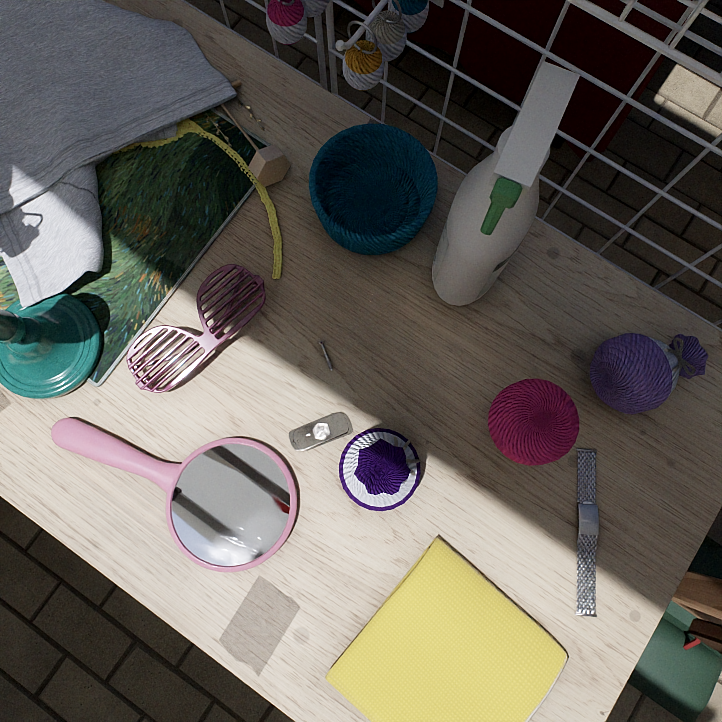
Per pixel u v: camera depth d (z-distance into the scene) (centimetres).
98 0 58.6
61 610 121.4
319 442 53.4
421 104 63.3
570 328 56.0
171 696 118.2
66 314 54.8
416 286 56.8
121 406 54.5
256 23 149.7
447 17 116.2
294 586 51.3
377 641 49.5
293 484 52.1
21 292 55.2
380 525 52.4
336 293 56.7
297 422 54.2
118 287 56.4
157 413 54.4
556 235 57.9
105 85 59.1
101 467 53.4
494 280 52.5
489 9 106.8
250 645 50.4
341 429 53.4
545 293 56.7
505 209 40.3
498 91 122.1
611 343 50.6
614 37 97.3
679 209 139.2
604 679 49.9
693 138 46.1
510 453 46.3
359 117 60.4
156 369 55.2
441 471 53.3
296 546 52.0
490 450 53.7
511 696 48.7
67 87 57.6
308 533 52.2
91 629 120.7
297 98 60.9
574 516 52.5
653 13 39.5
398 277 57.0
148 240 57.4
